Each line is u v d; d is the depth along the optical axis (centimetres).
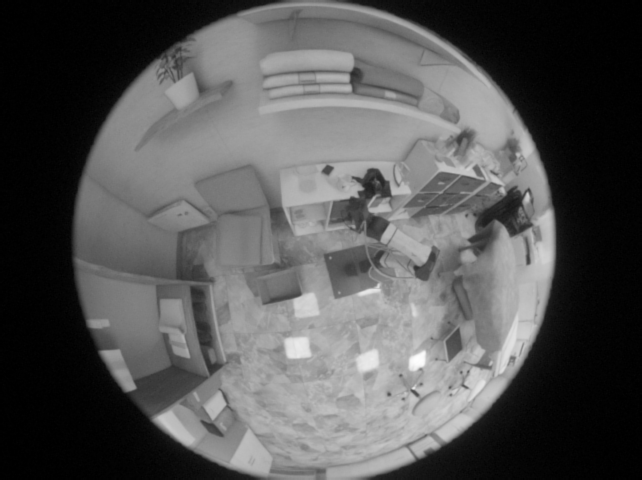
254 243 95.0
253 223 98.4
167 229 114.9
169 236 125.4
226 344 118.3
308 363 116.1
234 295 132.3
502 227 70.2
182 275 135.4
